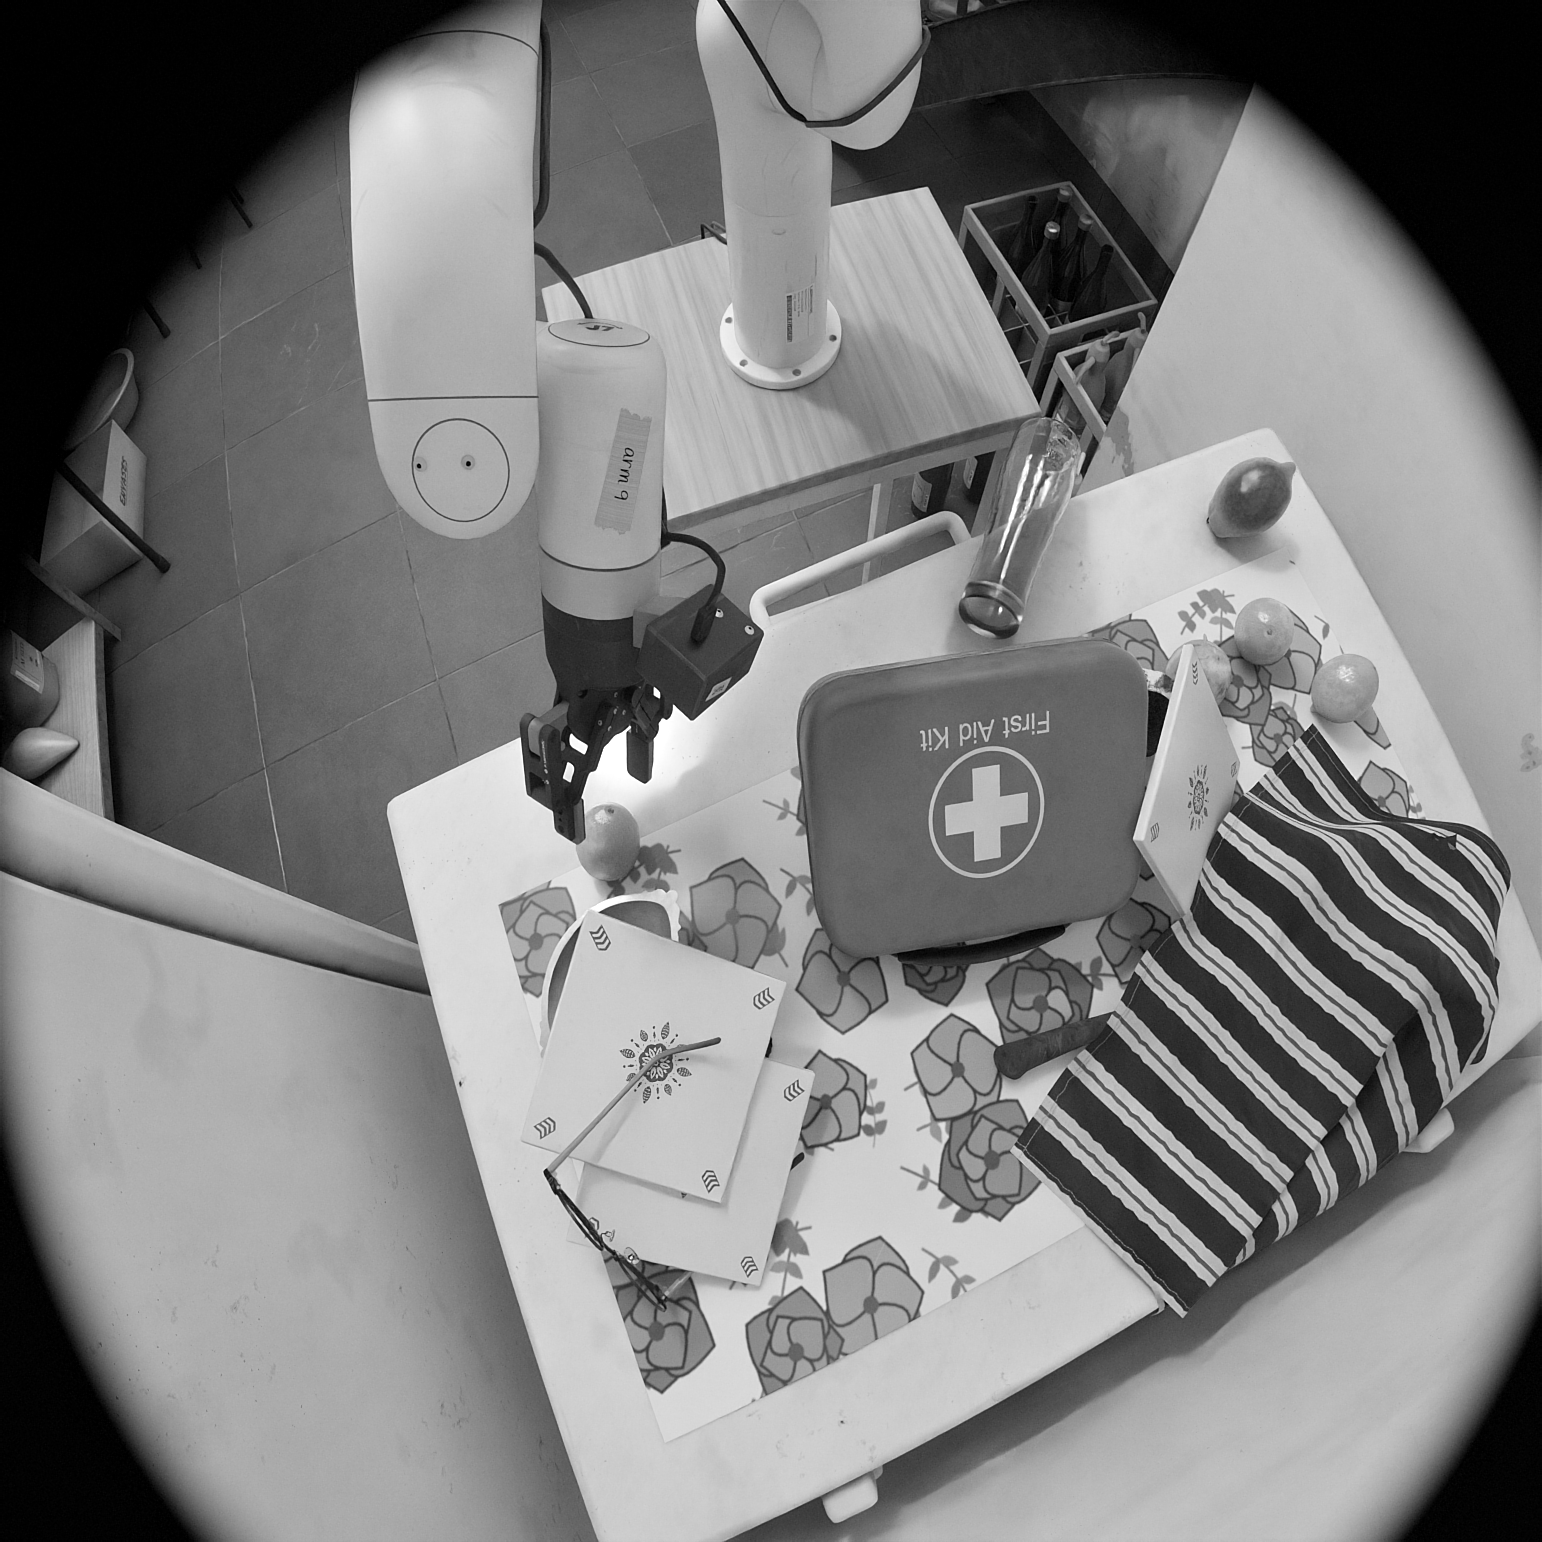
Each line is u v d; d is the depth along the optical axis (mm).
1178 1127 578
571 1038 505
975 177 1935
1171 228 1663
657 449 393
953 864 525
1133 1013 577
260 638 1636
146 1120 351
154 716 1599
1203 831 588
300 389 1794
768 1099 542
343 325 1840
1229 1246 550
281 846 1529
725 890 620
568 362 344
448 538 1683
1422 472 642
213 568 1681
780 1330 550
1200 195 1532
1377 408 663
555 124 2005
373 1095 594
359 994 628
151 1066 368
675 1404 539
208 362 1835
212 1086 412
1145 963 588
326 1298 444
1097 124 1718
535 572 1660
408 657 1619
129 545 1642
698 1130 525
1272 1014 593
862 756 493
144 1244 319
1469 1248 505
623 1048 512
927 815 511
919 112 2003
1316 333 695
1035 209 1596
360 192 243
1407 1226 594
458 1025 599
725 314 710
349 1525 376
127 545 1636
